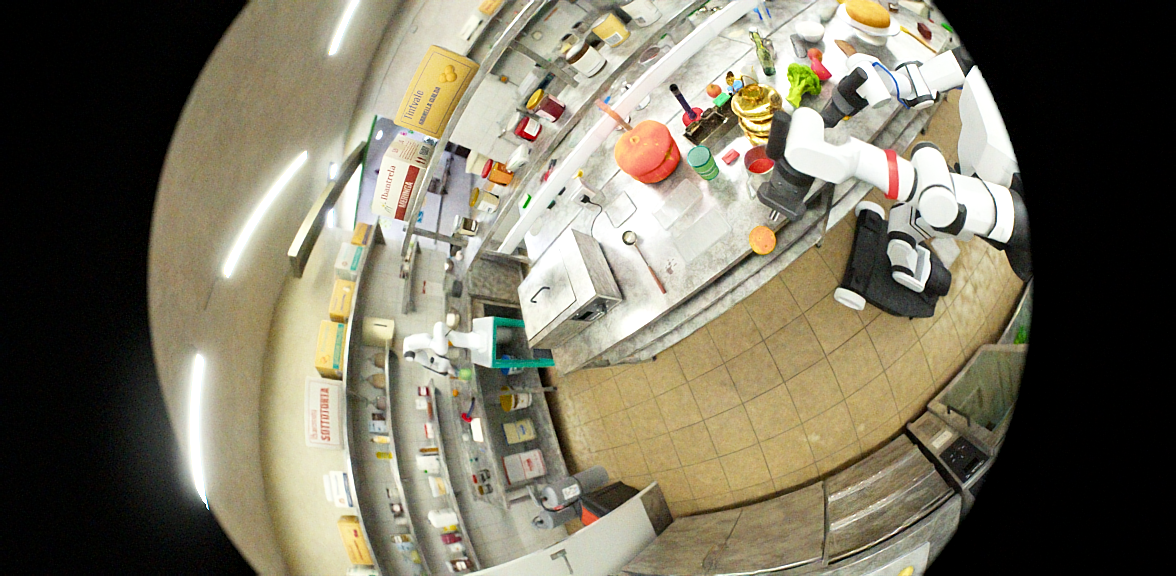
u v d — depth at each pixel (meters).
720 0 0.756
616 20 0.551
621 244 1.057
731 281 1.015
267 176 0.685
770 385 1.185
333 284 1.892
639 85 0.819
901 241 0.408
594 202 1.171
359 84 1.622
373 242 2.387
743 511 0.886
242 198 0.447
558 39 2.317
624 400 1.920
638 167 0.837
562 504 1.470
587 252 1.011
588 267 0.943
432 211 5.203
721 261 0.739
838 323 0.954
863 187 0.748
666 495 1.431
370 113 2.092
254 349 0.737
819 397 0.942
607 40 0.624
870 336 0.784
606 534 1.006
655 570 0.658
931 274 0.382
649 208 0.982
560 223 1.410
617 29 0.575
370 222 3.782
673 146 0.817
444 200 5.694
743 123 0.596
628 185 1.086
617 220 1.091
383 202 0.741
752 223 0.676
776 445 1.041
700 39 0.652
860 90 0.206
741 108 0.526
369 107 1.999
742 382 1.318
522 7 1.785
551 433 2.146
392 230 4.120
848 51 0.313
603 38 0.619
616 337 0.989
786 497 0.763
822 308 1.043
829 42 0.371
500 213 0.984
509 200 0.946
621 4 0.496
